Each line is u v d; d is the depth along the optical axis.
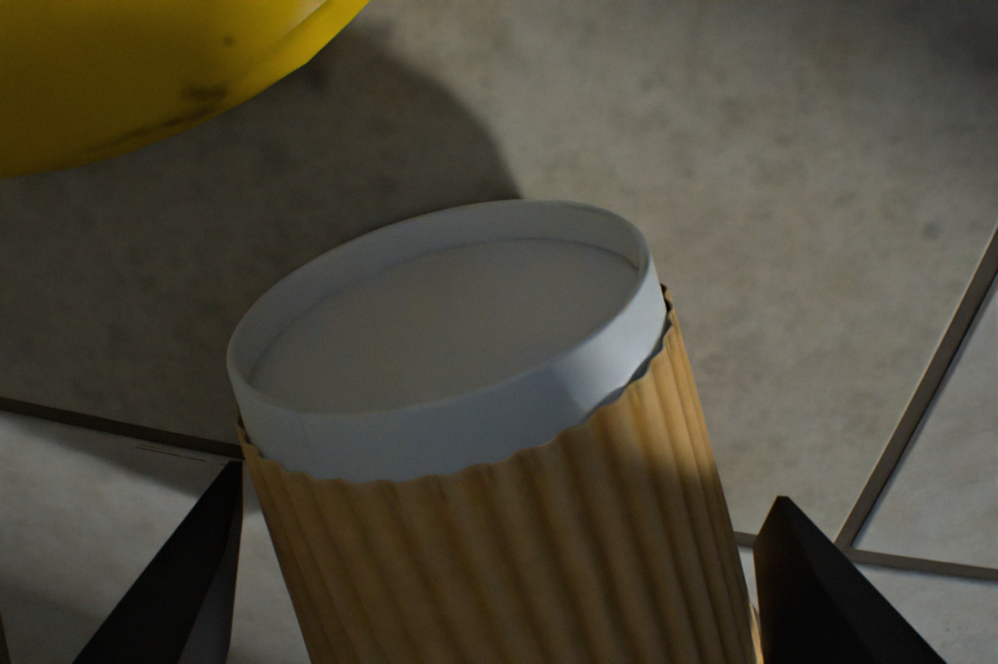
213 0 0.094
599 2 0.119
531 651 0.103
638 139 0.128
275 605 0.182
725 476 0.159
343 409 0.107
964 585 0.171
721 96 0.124
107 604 0.186
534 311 0.115
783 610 0.124
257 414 0.102
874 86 0.122
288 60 0.103
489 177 0.132
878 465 0.157
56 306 0.148
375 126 0.129
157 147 0.132
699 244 0.136
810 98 0.124
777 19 0.118
